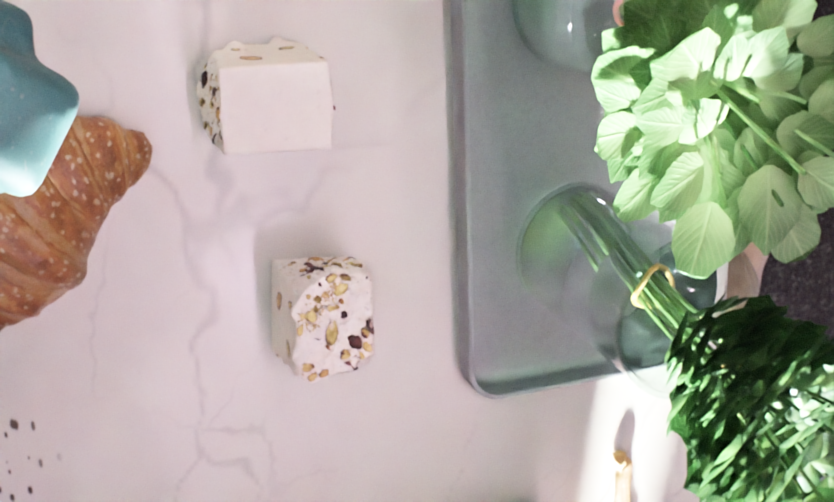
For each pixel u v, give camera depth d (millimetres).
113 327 591
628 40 469
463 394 671
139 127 568
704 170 427
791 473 446
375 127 609
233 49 559
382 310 639
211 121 553
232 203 595
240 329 615
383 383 652
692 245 447
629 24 477
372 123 608
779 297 1902
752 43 402
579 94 640
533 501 709
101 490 612
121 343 594
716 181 462
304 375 571
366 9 590
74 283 543
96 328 588
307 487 654
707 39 395
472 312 634
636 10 474
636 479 732
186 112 574
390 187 621
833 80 426
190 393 615
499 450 690
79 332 585
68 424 596
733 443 464
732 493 485
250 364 622
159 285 593
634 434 721
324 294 565
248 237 602
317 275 569
